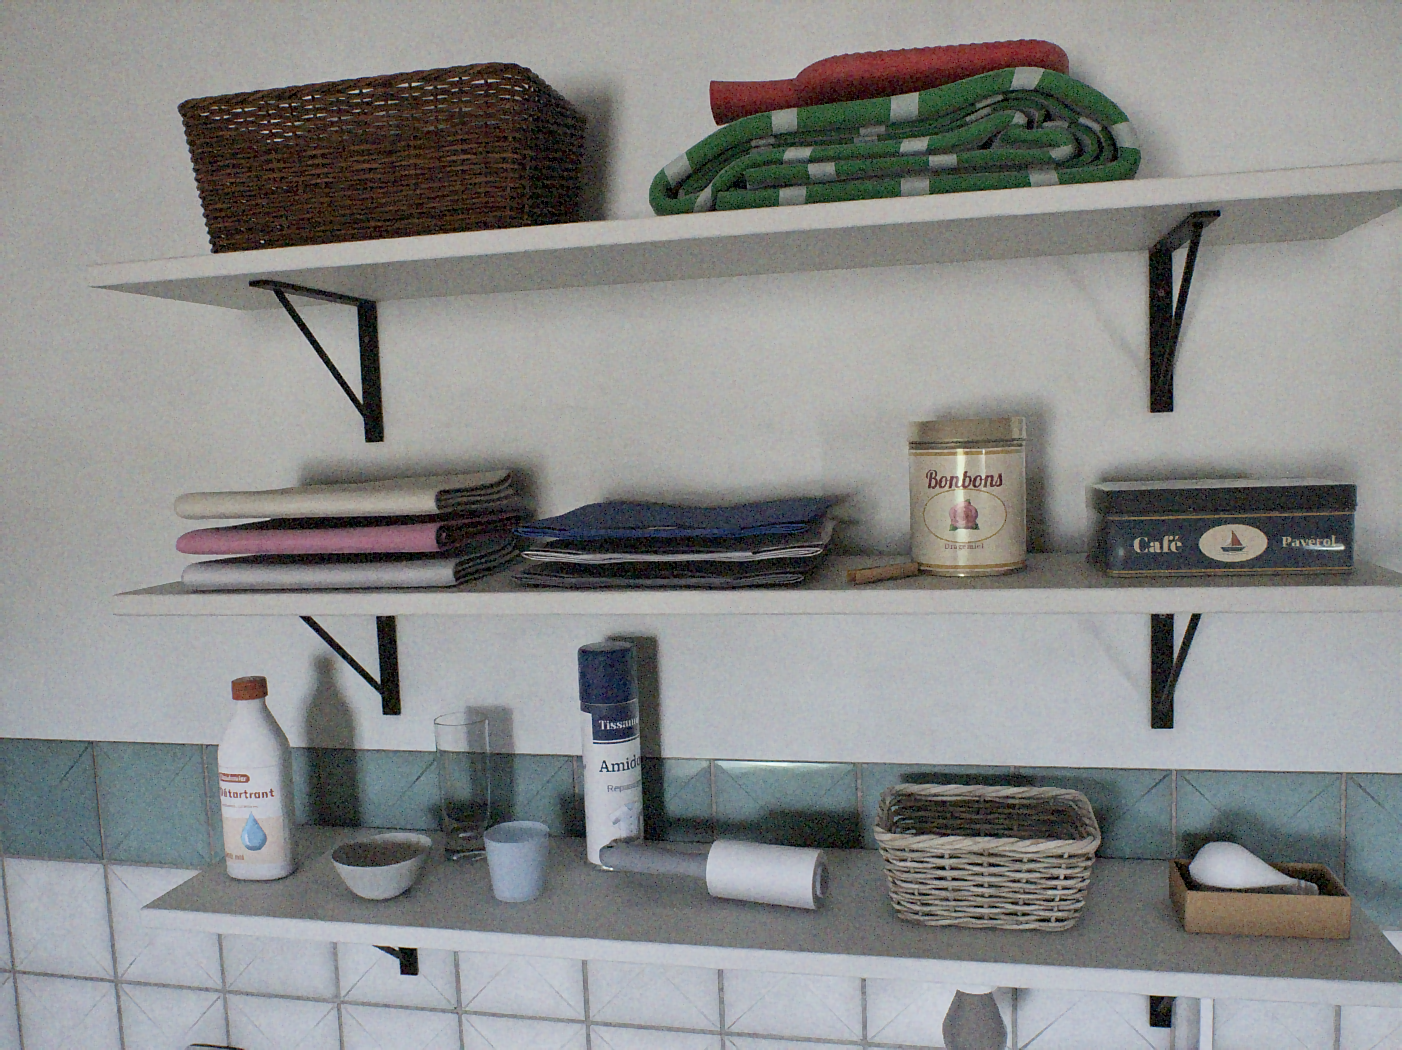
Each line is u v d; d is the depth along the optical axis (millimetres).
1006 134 867
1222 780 1082
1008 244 990
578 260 991
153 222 1270
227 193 1076
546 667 1218
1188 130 1035
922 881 968
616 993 1237
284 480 1265
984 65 879
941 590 885
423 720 1255
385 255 957
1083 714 1104
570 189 1091
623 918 1015
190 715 1319
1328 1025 1082
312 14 1207
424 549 995
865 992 1179
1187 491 893
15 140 1299
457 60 1177
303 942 1316
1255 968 874
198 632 1307
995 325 1088
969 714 1127
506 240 933
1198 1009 1097
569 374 1183
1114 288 1062
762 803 1182
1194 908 937
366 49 1197
